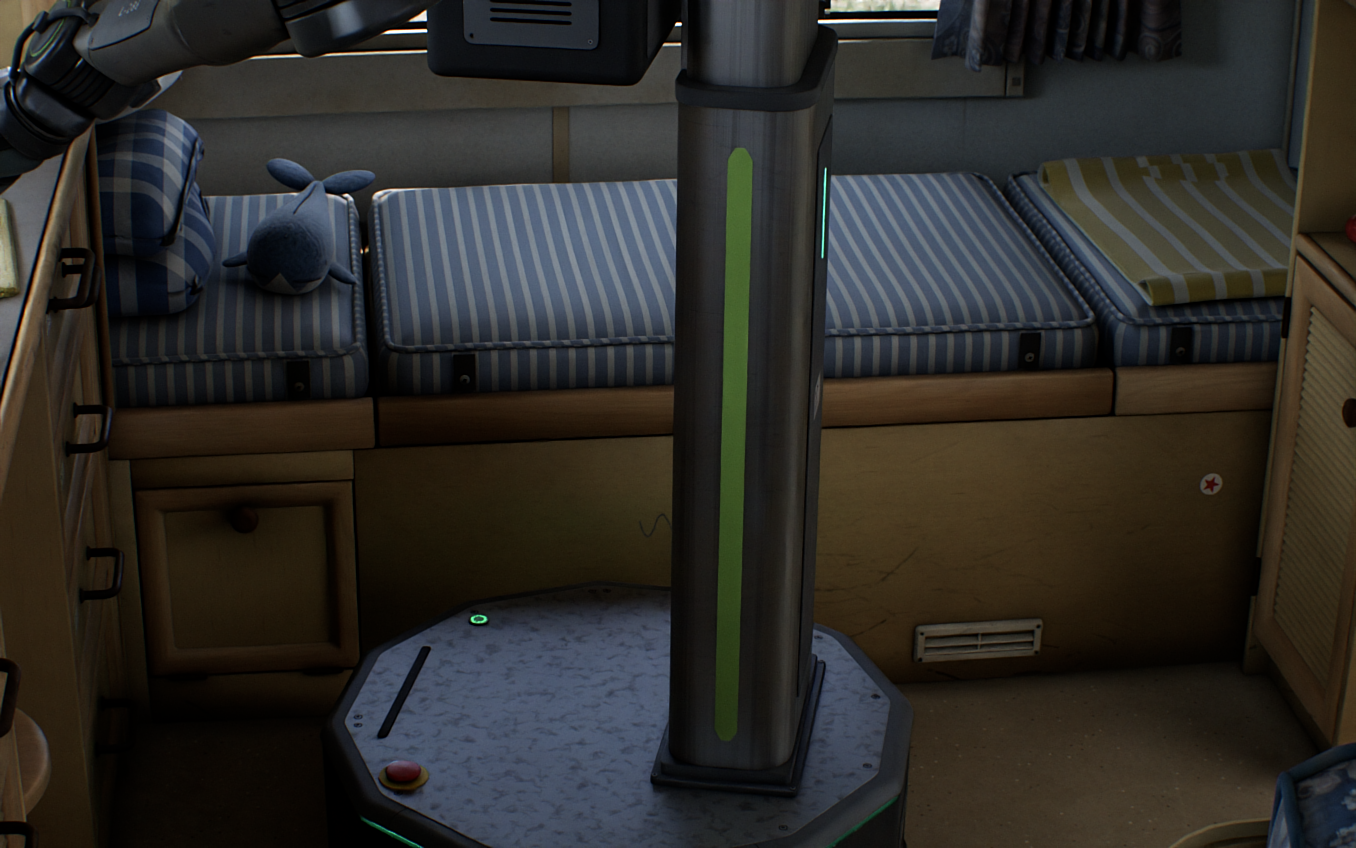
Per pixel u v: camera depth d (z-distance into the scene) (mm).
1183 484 3068
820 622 3072
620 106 3506
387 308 3004
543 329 2929
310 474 2899
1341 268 2802
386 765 2443
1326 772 1451
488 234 3190
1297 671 2966
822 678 2601
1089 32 3507
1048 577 3093
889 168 3599
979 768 2945
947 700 3088
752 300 2221
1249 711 3069
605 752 2473
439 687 2582
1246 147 3664
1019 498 3043
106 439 2495
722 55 2152
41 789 2148
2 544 2313
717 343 2242
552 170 3530
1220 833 1495
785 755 2422
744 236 2198
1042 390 2986
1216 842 1496
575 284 3038
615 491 2963
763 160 2169
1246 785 2913
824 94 2249
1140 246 3172
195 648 2975
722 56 2153
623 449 2942
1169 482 3064
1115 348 3030
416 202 3297
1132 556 3099
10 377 1911
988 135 3600
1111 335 3031
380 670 2611
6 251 2145
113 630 2804
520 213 3259
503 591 2994
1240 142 3659
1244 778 2927
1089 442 3026
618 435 2934
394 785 2406
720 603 2345
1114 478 3051
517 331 2923
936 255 3155
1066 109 3601
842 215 3284
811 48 2264
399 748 2472
